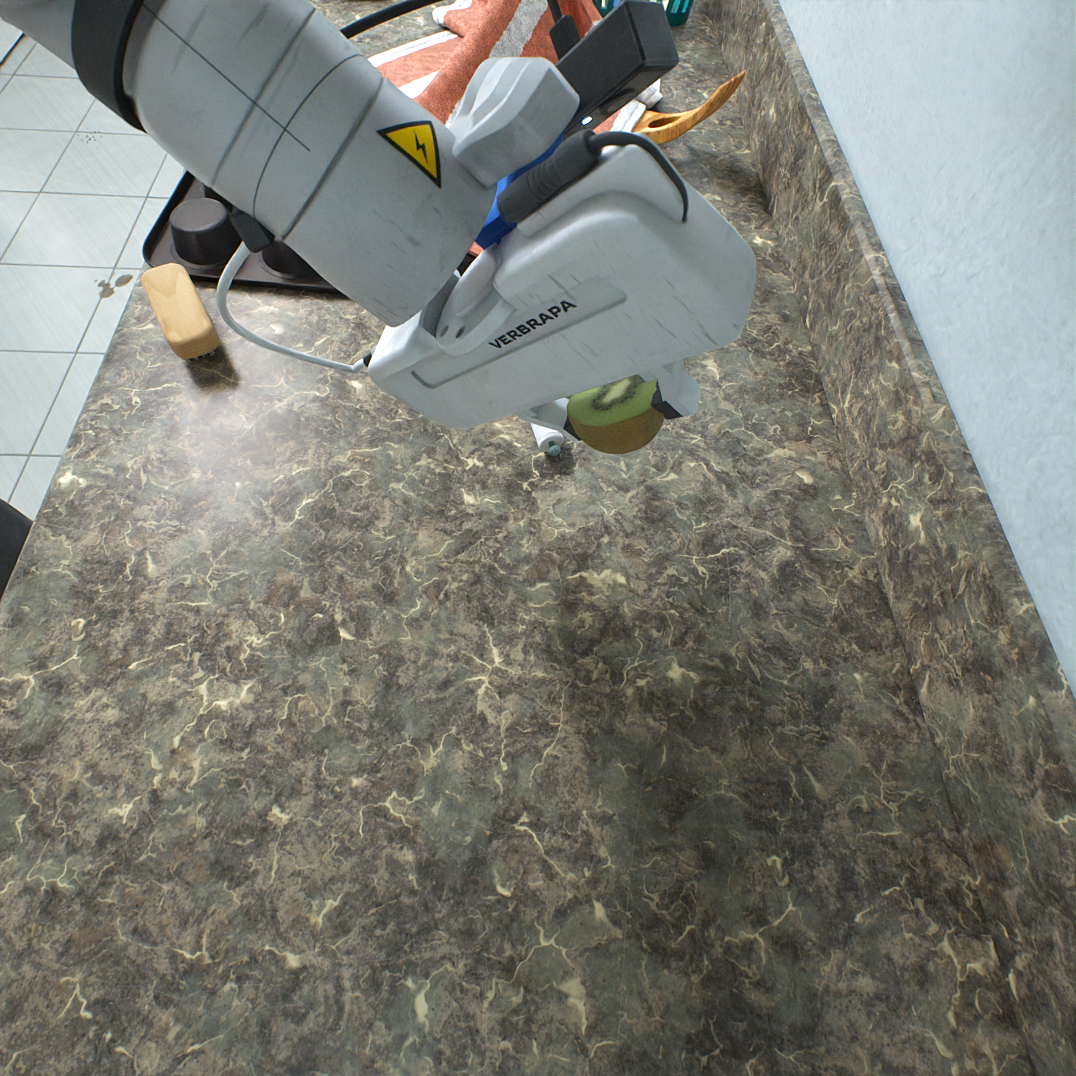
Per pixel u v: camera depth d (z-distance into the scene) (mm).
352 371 373
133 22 182
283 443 472
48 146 2068
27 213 1909
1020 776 321
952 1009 325
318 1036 306
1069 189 320
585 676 399
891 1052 315
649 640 413
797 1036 316
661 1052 310
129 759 361
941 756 378
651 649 410
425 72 725
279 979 316
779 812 366
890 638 423
